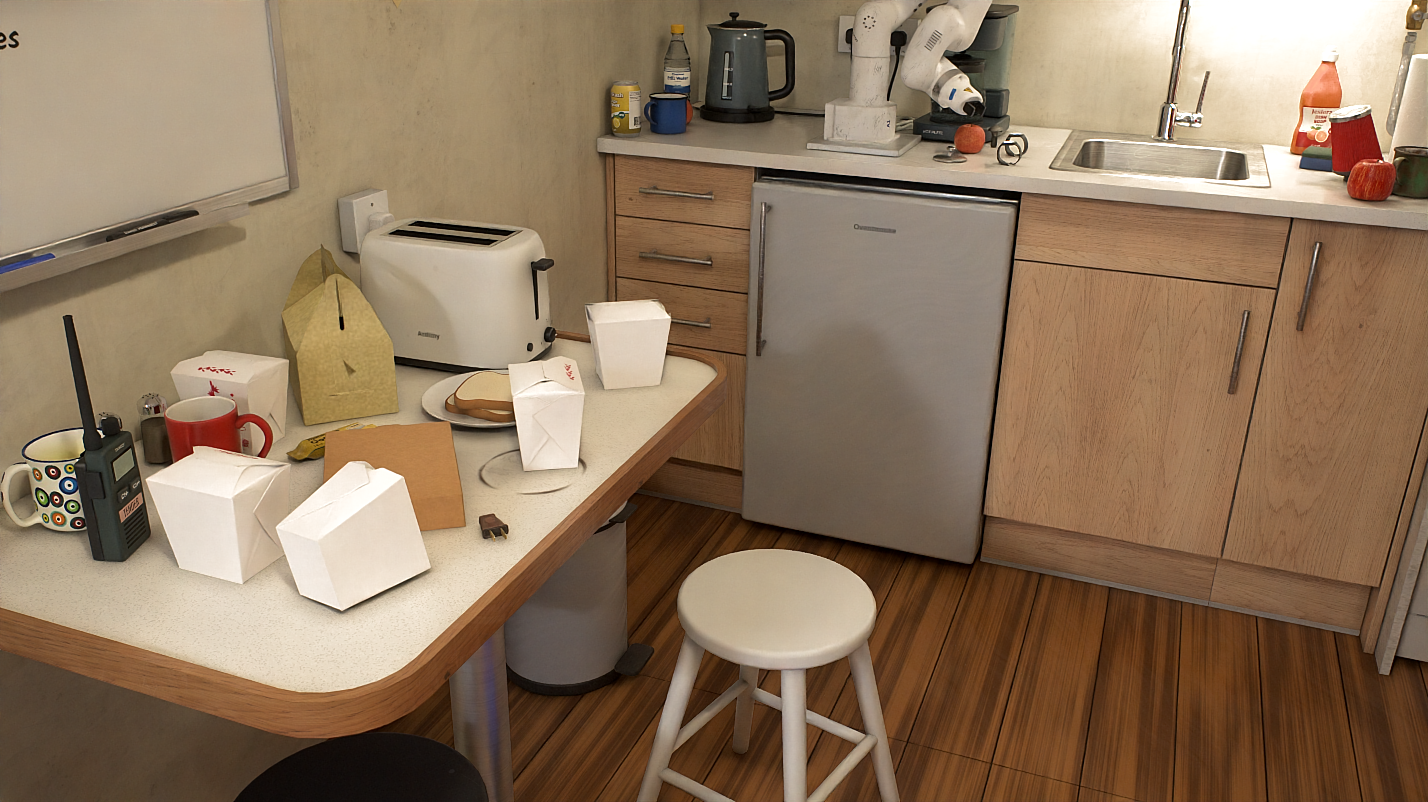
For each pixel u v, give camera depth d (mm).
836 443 2658
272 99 1644
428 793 1357
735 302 2670
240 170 1609
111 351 1470
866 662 1805
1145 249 2306
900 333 2510
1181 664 2381
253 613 1165
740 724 2062
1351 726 2207
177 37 1473
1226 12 2607
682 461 2952
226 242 1623
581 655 2228
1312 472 2339
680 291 2712
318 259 1664
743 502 2805
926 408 2548
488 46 2152
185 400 1409
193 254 1571
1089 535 2627
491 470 1465
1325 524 2366
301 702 1025
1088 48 2735
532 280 1749
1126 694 2287
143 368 1522
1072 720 2211
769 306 2599
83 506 1225
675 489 2989
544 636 2205
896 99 2936
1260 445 2358
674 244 2675
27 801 1458
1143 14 2668
